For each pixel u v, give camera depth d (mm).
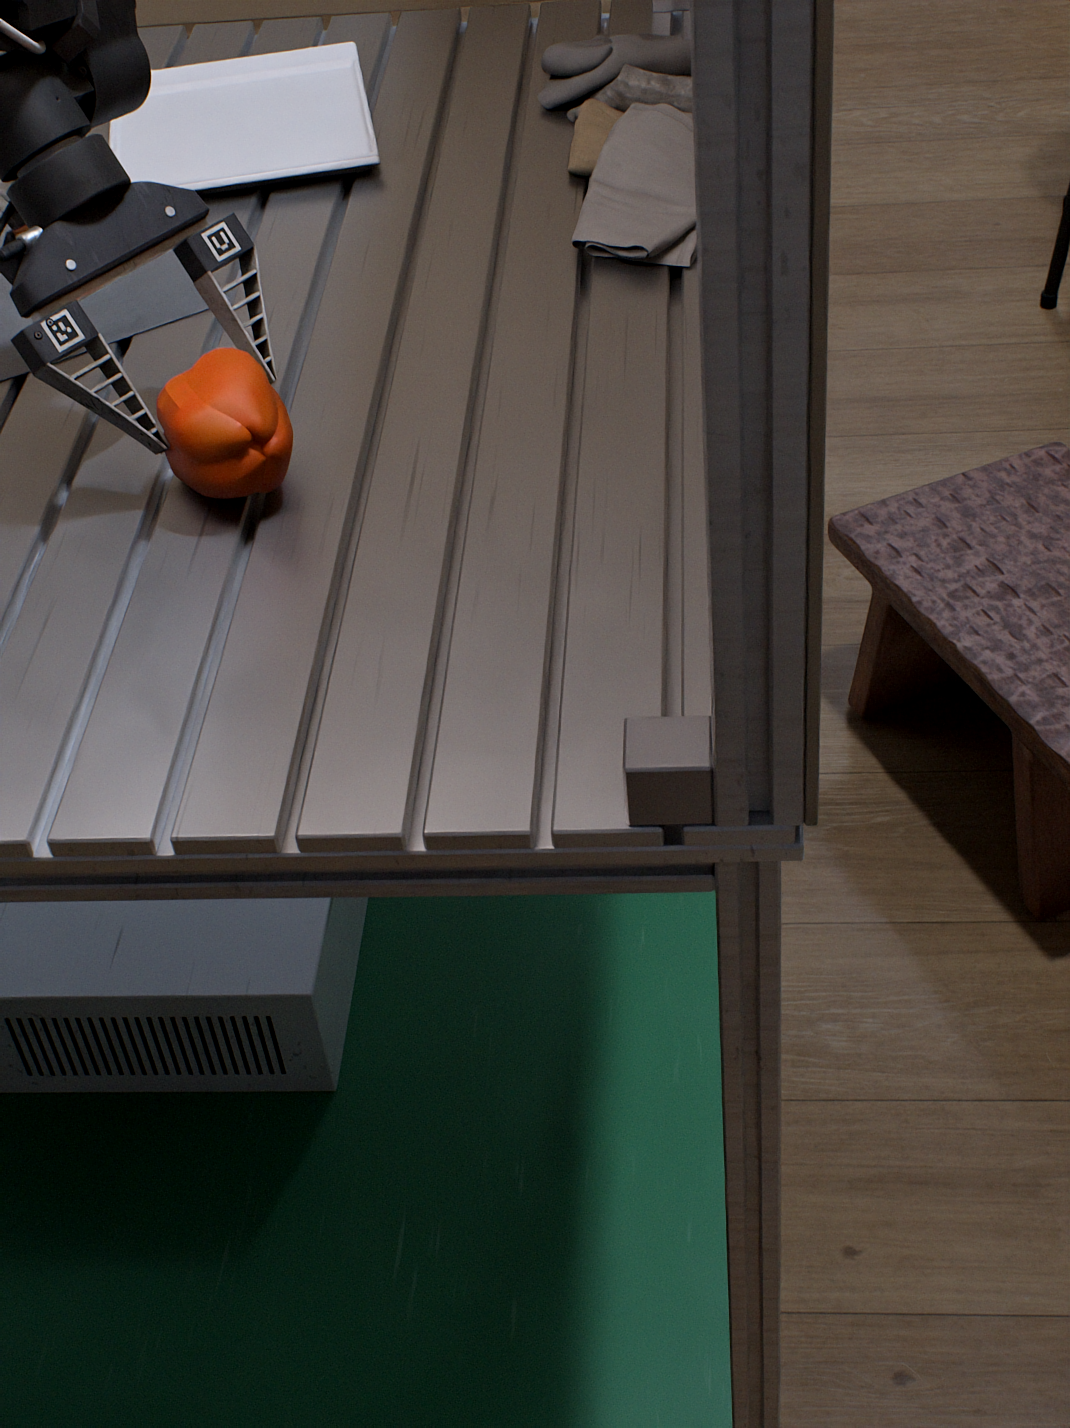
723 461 726
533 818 875
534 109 1440
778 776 834
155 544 1059
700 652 951
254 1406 1404
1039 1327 1644
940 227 3099
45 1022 1571
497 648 966
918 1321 1658
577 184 1342
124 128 1463
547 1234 1492
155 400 1173
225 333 1227
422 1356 1423
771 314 683
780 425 714
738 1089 1000
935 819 2107
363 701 944
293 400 1160
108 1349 1449
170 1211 1537
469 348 1188
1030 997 1911
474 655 964
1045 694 1886
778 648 786
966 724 2216
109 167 1047
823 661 2321
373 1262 1486
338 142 1412
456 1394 1397
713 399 708
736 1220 1081
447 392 1152
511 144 1416
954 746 2191
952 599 2007
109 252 1053
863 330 2883
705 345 693
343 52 1520
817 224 658
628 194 1295
